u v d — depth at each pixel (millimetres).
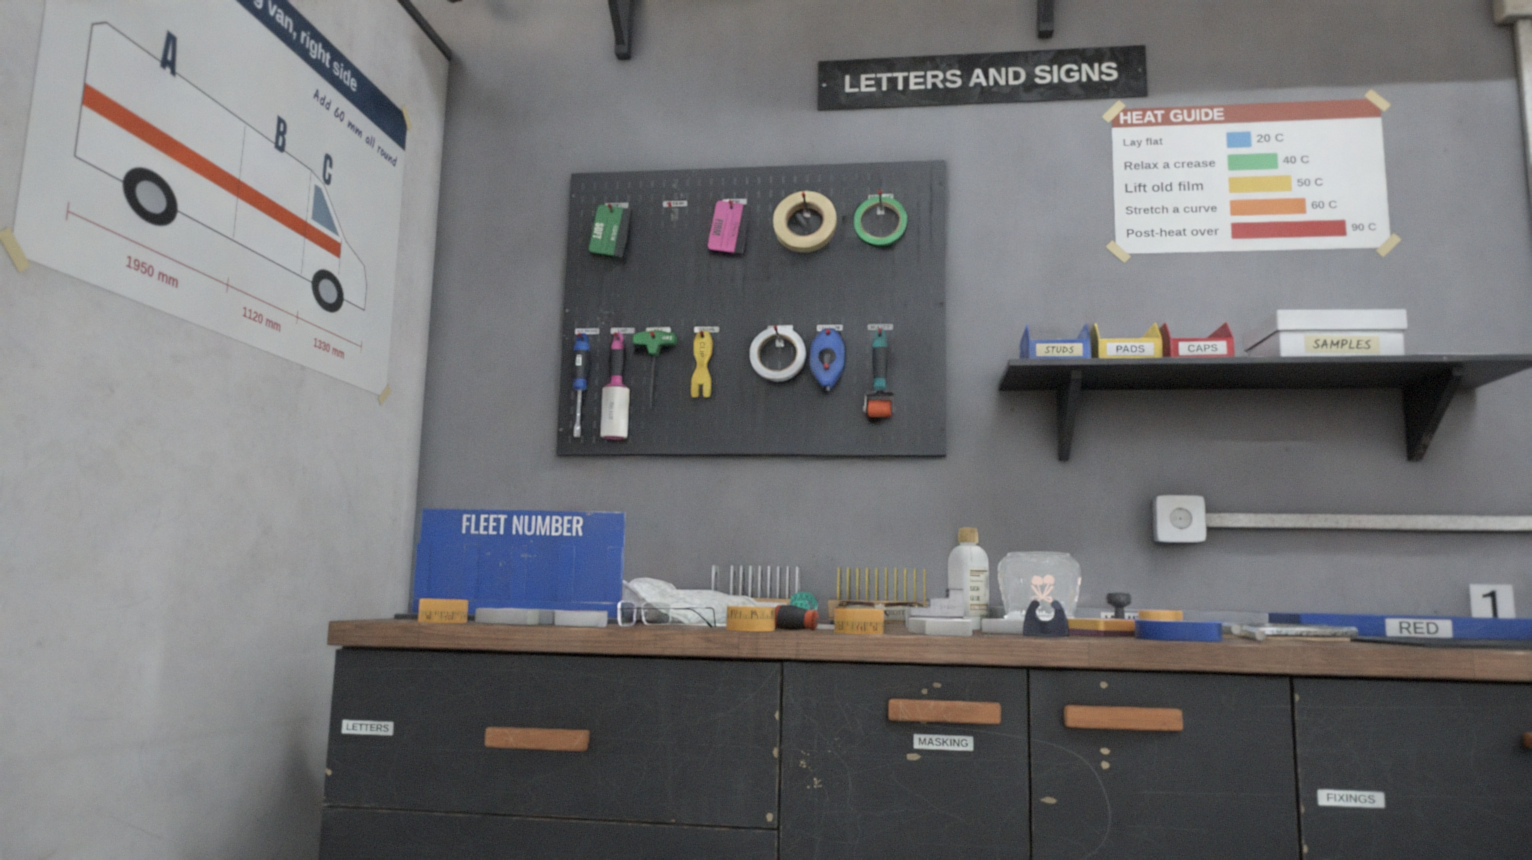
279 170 1634
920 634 1291
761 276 2054
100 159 1272
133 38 1326
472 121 2213
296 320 1680
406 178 2051
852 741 1239
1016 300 1993
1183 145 1995
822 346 1967
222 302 1498
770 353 2026
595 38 2205
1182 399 1921
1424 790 1147
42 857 1188
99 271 1270
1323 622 1543
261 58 1589
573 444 2052
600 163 2157
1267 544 1861
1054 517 1919
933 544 1941
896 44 2109
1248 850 1162
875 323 2007
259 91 1584
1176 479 1900
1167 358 1721
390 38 1988
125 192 1312
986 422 1964
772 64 2140
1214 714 1189
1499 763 1141
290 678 1666
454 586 1518
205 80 1462
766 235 2066
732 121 2132
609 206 2065
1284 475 1875
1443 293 1888
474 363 2125
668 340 2018
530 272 2140
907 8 2119
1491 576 1803
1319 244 1931
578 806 1271
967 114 2065
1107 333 1959
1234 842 1165
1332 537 1848
